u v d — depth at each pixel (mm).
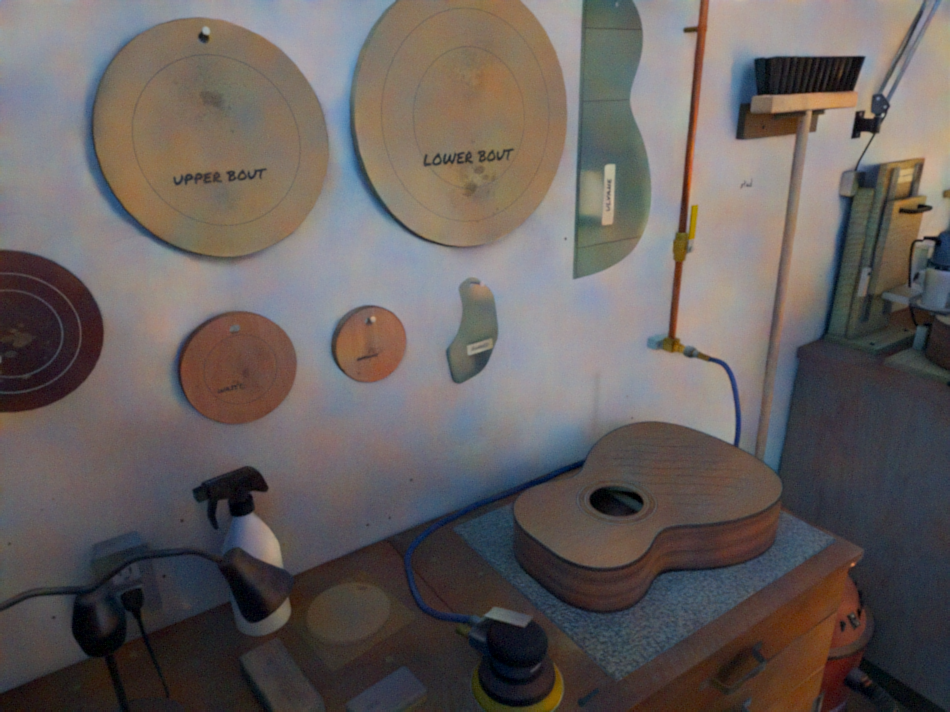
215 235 874
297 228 963
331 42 910
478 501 1299
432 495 1262
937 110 1844
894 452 1673
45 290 797
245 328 947
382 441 1161
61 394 834
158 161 816
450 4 965
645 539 1049
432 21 957
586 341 1363
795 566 1125
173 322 909
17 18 724
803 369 1824
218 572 1064
